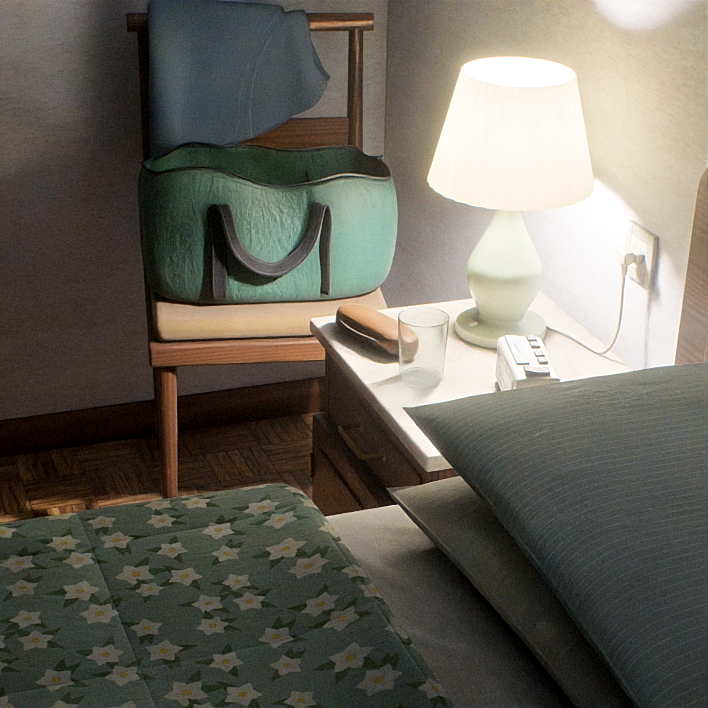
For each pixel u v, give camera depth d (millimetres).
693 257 1974
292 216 2584
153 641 1549
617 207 2264
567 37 2321
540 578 1597
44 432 3121
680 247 2120
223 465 3117
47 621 1572
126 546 1700
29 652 1525
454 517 1729
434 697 1445
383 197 2610
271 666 1518
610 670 1378
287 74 2764
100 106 2852
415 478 2104
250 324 2605
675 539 1454
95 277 3010
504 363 2122
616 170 2249
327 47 2957
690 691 1297
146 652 1532
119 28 2796
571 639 1523
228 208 2540
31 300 2985
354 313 2298
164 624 1575
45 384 3081
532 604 1580
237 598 1619
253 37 2723
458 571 1763
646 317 2237
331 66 2978
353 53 2787
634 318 2271
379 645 1514
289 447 3194
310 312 2636
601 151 2281
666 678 1314
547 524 1513
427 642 1637
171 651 1535
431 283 2985
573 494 1532
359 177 2591
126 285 3042
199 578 1650
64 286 2996
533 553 1516
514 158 2112
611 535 1468
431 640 1640
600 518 1493
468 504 1735
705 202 1927
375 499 2224
